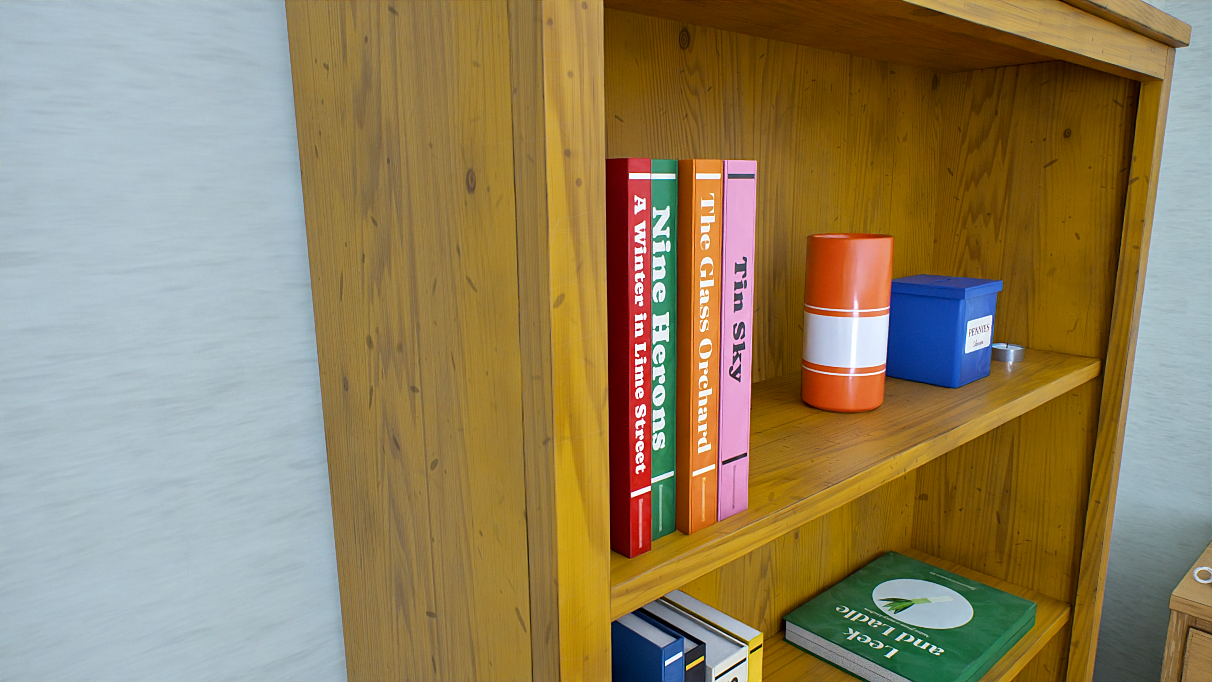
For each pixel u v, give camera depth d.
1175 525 1.803
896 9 0.477
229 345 0.495
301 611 0.555
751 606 0.881
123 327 0.454
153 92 0.447
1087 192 0.902
